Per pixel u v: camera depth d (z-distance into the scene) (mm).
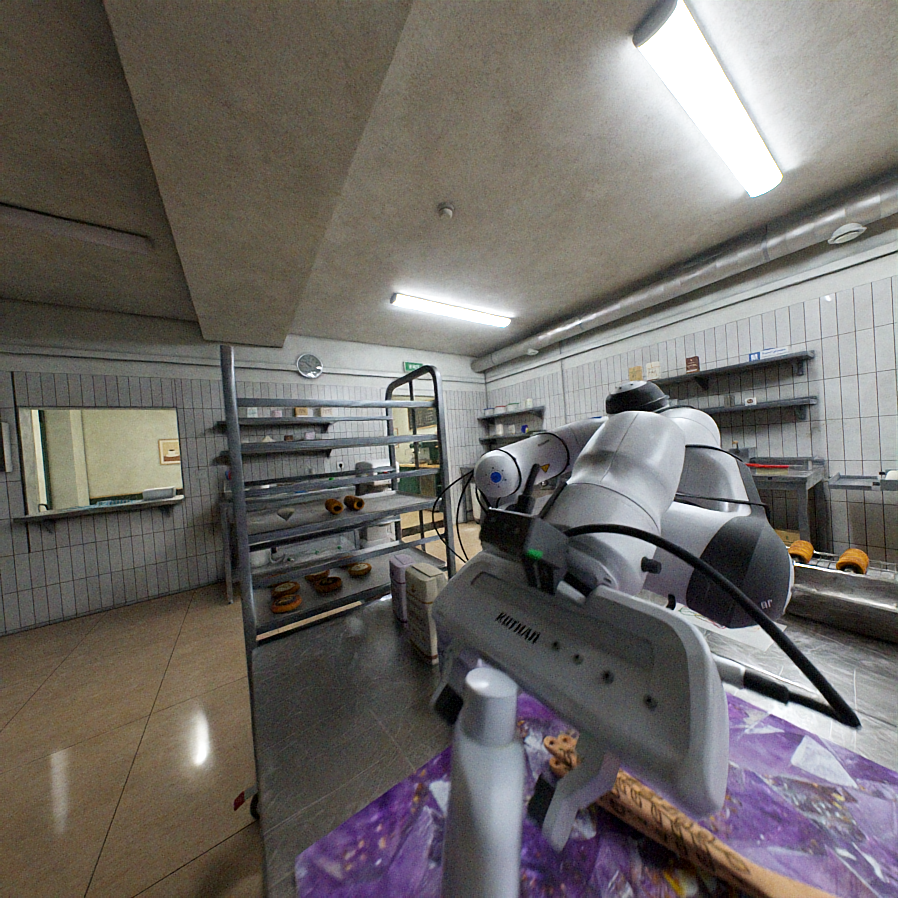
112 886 957
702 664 151
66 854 1046
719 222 2318
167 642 2269
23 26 1043
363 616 785
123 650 2210
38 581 2653
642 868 292
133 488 6394
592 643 191
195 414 3262
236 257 2023
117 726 1556
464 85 1310
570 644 195
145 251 2068
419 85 1298
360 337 4081
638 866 294
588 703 167
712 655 167
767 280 2547
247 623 754
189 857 1014
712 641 598
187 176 1431
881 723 415
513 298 3298
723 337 2797
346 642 682
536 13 1106
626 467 263
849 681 484
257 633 785
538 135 1550
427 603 588
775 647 569
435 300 3210
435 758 411
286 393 3740
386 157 1605
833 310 2279
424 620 589
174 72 1050
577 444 709
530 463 712
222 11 917
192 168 1394
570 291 3237
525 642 211
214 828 1089
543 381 4459
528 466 709
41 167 1522
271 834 343
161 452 6638
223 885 940
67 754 1421
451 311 3367
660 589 299
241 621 2488
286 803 373
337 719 486
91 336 2866
